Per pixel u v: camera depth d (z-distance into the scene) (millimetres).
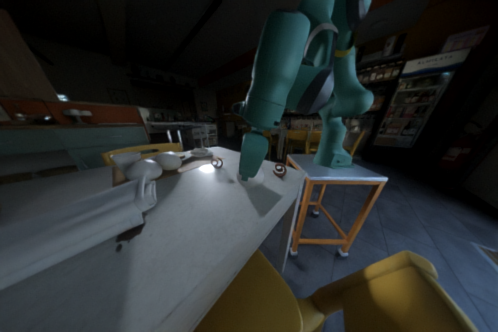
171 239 188
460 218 1096
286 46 166
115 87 4020
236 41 3045
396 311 136
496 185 1185
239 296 322
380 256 789
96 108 1332
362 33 2260
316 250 826
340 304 241
